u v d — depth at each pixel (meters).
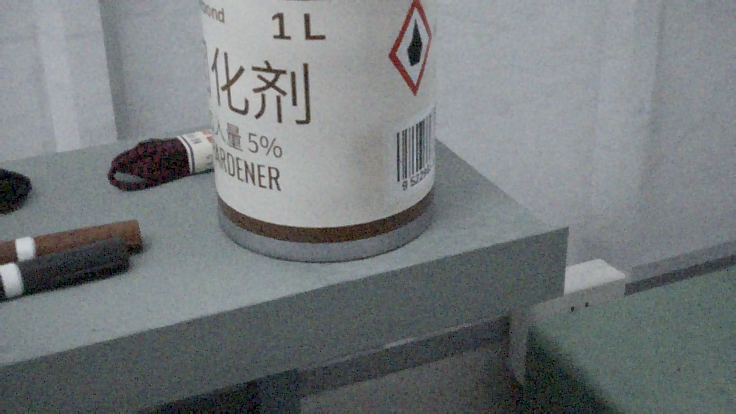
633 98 0.819
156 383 0.440
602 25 0.801
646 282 0.907
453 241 0.501
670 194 0.903
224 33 0.453
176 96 0.688
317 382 0.808
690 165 0.899
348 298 0.461
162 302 0.459
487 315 0.498
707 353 0.676
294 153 0.462
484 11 0.755
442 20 0.744
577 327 0.704
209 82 0.480
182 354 0.439
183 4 0.665
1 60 0.635
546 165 0.836
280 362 0.461
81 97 0.645
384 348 0.823
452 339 0.845
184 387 0.446
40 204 0.542
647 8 0.789
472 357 0.864
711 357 0.672
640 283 0.905
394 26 0.447
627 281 0.900
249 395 0.753
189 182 0.561
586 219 0.876
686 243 0.936
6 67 0.637
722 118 0.891
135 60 0.668
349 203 0.473
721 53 0.861
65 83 0.642
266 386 0.728
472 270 0.483
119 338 0.424
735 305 0.724
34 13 0.631
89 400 0.430
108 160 0.587
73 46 0.630
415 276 0.471
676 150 0.885
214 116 0.485
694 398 0.636
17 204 0.543
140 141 0.568
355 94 0.451
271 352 0.457
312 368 0.802
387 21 0.444
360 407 0.838
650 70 0.815
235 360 0.451
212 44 0.464
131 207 0.538
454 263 0.477
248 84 0.455
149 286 0.471
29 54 0.640
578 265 0.864
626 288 0.901
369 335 0.475
